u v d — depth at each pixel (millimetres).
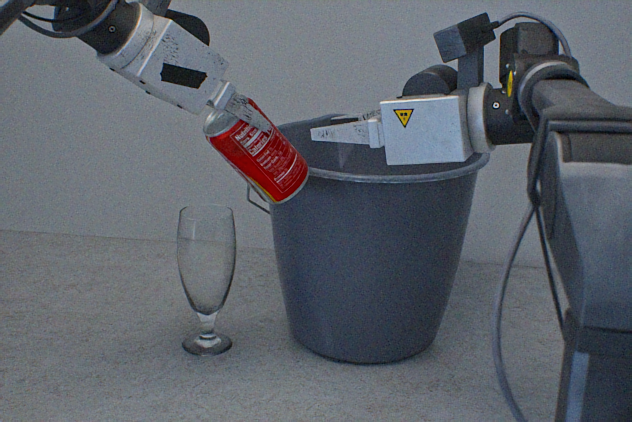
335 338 1233
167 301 1422
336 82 1545
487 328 1374
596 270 563
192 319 1366
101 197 1648
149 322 1352
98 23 897
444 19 1497
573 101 676
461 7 1488
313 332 1248
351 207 1141
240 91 1565
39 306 1389
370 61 1529
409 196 1137
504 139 933
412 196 1139
